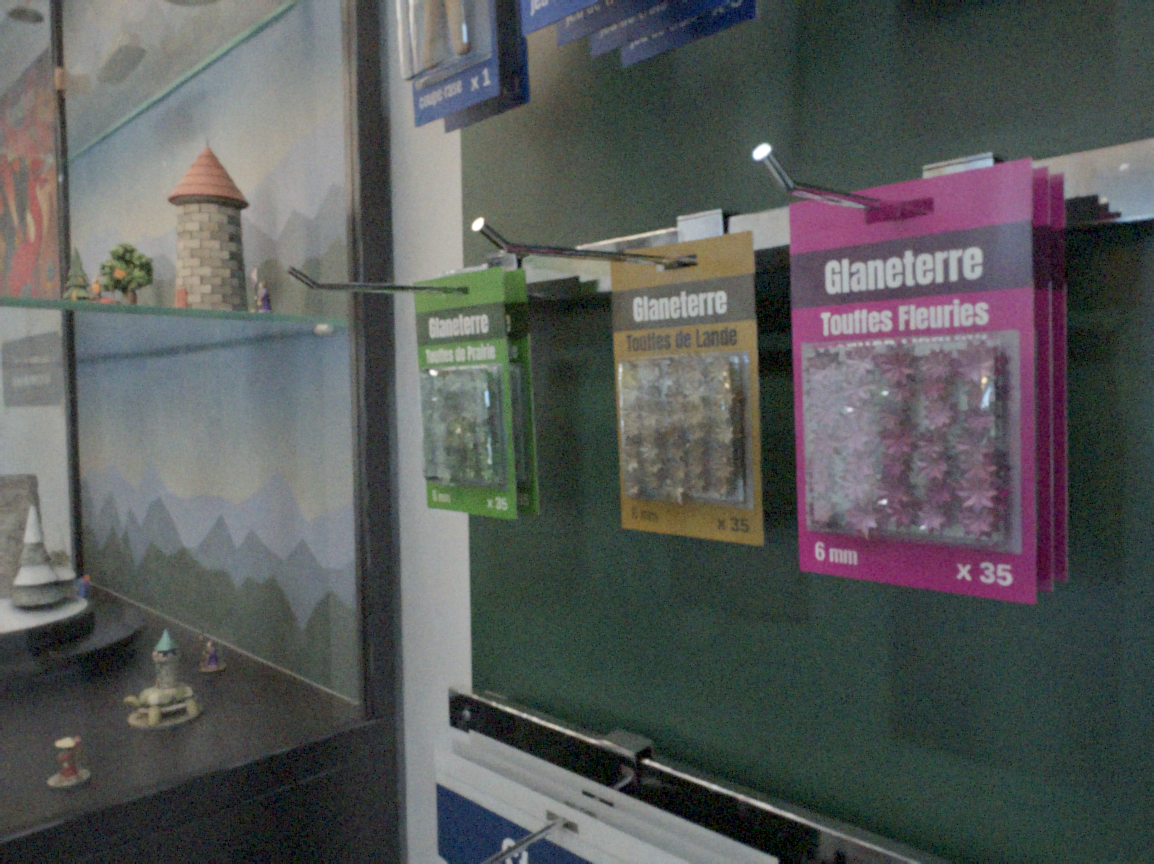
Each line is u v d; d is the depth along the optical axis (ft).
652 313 1.459
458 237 2.180
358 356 2.328
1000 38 1.209
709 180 1.568
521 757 1.754
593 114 1.764
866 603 1.384
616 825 1.507
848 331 1.085
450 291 1.721
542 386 1.904
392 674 2.395
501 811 1.656
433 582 2.315
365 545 2.342
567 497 1.862
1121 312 1.119
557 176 1.845
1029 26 1.182
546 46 1.853
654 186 1.658
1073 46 1.146
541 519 1.924
